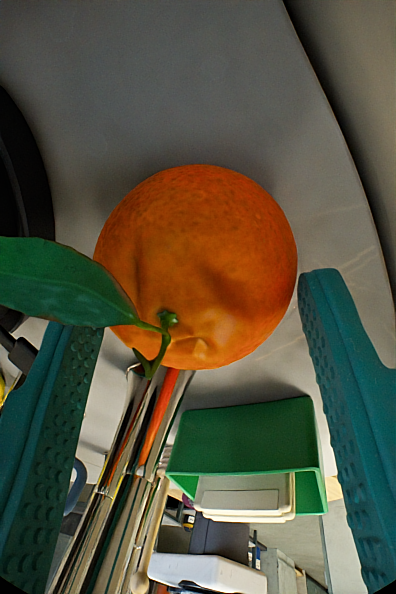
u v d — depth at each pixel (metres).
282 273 0.073
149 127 0.103
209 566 0.312
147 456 0.089
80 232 0.134
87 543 0.088
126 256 0.068
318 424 0.174
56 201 0.128
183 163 0.109
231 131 0.099
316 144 0.095
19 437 0.051
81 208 0.127
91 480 0.330
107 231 0.072
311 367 0.149
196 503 0.135
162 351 0.062
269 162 0.102
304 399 0.157
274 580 2.955
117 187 0.119
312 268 0.120
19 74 0.098
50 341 0.071
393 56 0.056
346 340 0.057
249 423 0.158
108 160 0.113
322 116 0.089
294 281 0.083
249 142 0.100
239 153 0.103
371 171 0.113
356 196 0.101
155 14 0.080
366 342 0.056
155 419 0.102
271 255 0.069
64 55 0.092
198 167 0.078
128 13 0.081
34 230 0.117
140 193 0.073
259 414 0.161
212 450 0.150
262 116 0.094
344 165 0.096
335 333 0.060
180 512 2.191
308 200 0.106
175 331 0.071
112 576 0.057
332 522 1.168
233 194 0.070
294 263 0.081
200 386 0.173
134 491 0.077
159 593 1.810
